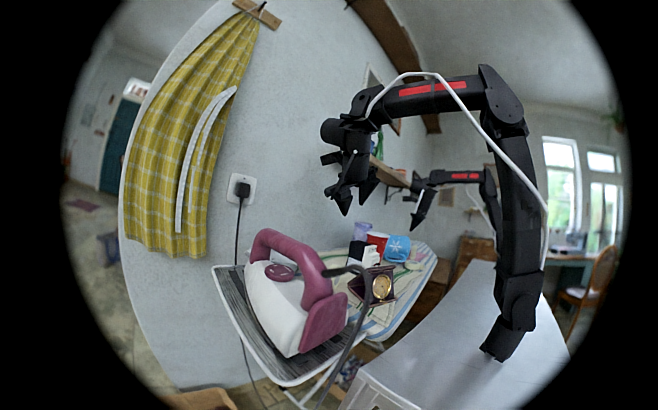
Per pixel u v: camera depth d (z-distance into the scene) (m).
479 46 1.156
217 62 0.265
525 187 0.129
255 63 0.387
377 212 1.056
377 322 0.210
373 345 0.822
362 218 0.916
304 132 0.571
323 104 0.629
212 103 0.279
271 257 0.386
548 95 1.047
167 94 0.192
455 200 2.244
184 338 0.190
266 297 0.175
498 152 0.152
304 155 0.580
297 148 0.554
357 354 0.704
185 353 0.164
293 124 0.531
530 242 0.111
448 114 2.538
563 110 0.973
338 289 0.314
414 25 1.267
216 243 0.349
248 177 0.418
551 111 1.180
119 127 1.096
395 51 1.022
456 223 2.157
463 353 0.112
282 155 0.510
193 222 0.267
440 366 0.101
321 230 0.670
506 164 0.152
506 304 0.103
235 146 0.387
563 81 0.637
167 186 0.222
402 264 0.542
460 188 2.229
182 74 0.207
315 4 0.502
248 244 0.427
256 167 0.444
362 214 0.912
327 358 0.135
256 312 0.170
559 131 1.106
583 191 0.712
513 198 0.139
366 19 0.782
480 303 0.244
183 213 0.260
